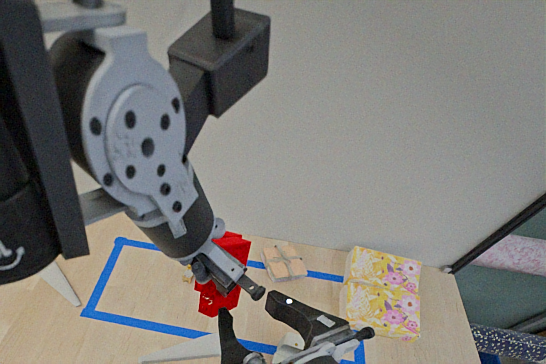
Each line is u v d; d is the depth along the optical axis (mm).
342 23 436
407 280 726
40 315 676
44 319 671
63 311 684
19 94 93
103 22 96
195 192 156
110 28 96
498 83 457
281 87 520
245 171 671
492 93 469
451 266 777
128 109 104
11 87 115
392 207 673
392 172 606
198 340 654
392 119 527
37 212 117
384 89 493
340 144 580
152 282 736
